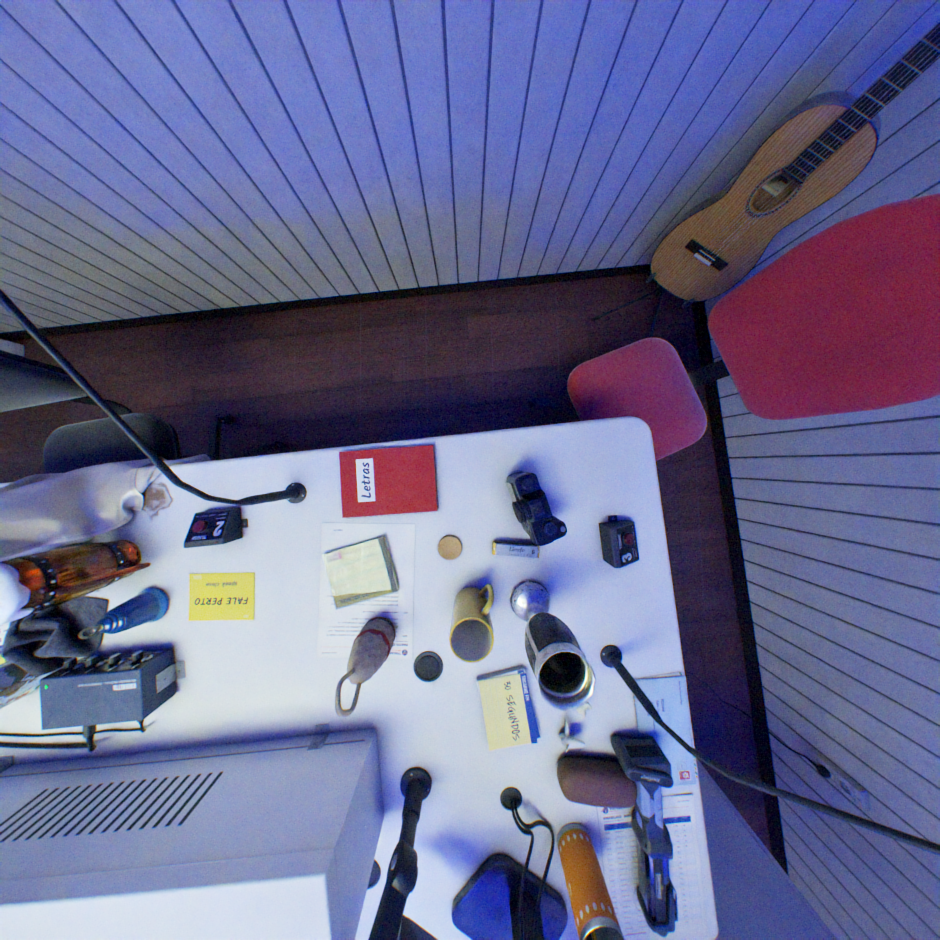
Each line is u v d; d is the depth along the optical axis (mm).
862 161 572
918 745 713
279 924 278
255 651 450
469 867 435
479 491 463
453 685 448
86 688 399
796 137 596
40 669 417
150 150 616
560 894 433
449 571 457
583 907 357
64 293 1003
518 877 422
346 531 459
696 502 1220
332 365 1245
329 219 833
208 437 1228
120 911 278
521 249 1039
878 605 762
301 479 464
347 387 1240
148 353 1245
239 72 515
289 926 278
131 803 367
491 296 1262
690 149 741
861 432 760
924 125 605
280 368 1244
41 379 570
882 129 664
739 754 1169
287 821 332
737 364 656
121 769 416
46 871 305
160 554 457
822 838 953
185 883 284
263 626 452
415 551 458
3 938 276
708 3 491
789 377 570
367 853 372
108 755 442
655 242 1075
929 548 664
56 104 526
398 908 316
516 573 457
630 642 452
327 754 409
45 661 426
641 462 466
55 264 878
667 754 441
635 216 943
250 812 345
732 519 1175
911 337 414
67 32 446
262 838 318
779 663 1042
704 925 430
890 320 426
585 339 1254
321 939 277
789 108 667
